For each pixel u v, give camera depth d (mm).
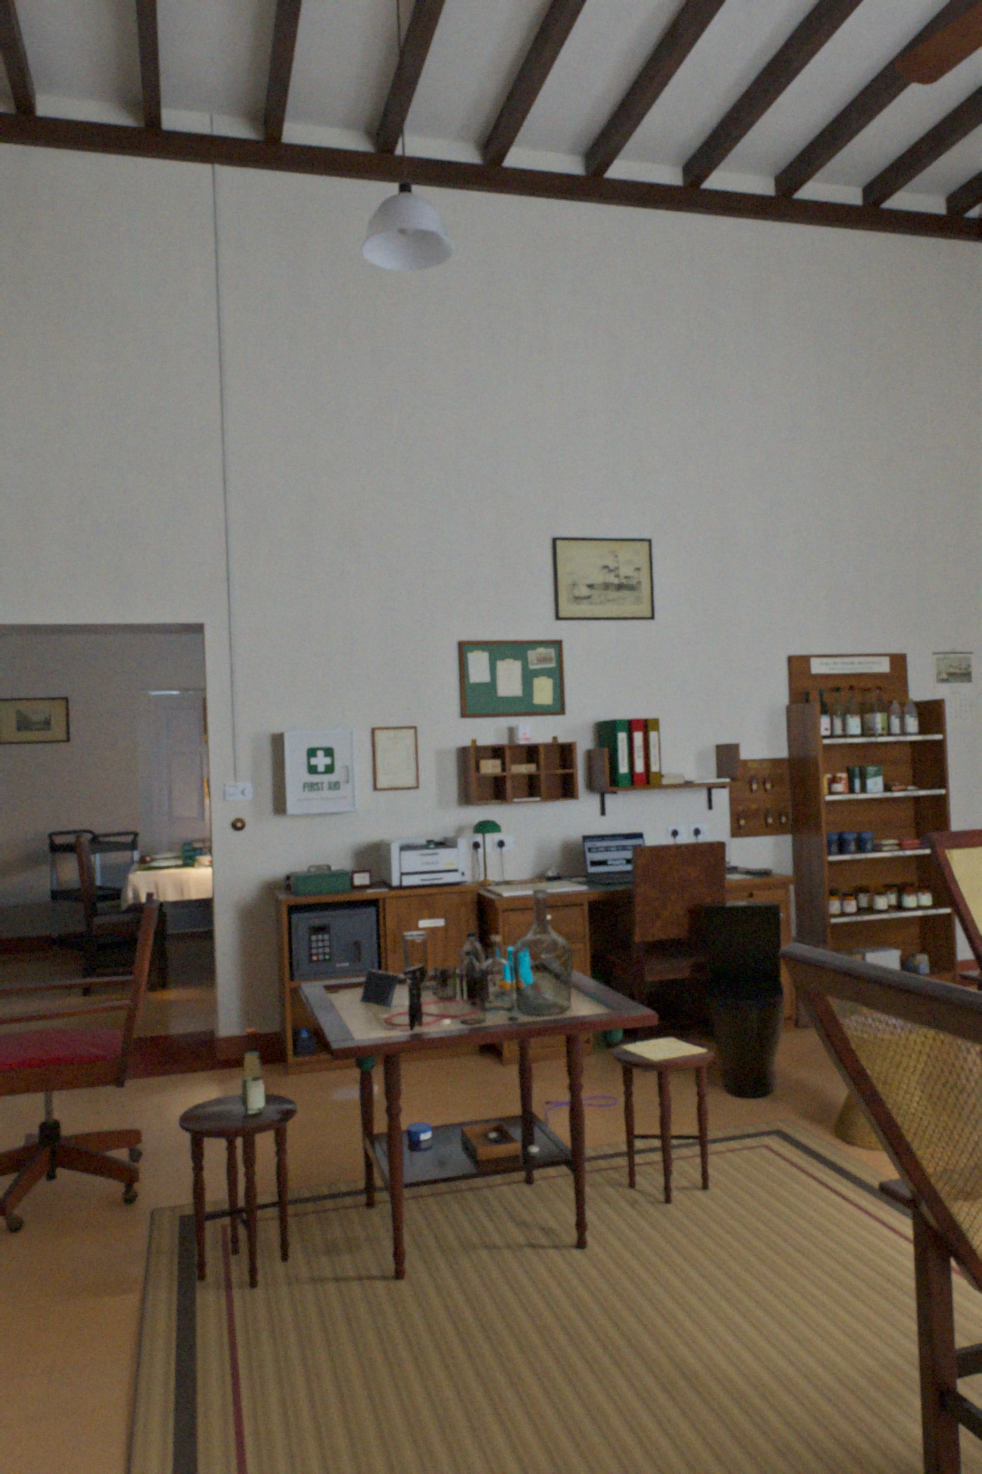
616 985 5873
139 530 5291
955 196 6481
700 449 6093
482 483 5754
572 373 5905
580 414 5911
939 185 6424
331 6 4698
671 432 6050
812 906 5985
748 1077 4403
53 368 5209
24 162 5200
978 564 6557
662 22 4887
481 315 5779
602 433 5941
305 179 5552
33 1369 2609
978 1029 1496
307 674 5485
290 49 4768
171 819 9562
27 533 5158
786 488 6229
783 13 4860
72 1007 3533
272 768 5427
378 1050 2797
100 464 5253
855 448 6356
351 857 5517
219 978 5331
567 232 5920
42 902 8972
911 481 6450
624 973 4975
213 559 5380
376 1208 3455
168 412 5343
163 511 5323
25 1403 2469
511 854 5739
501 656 5738
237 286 5447
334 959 5040
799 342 6278
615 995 3241
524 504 5812
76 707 9083
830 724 6230
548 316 5878
